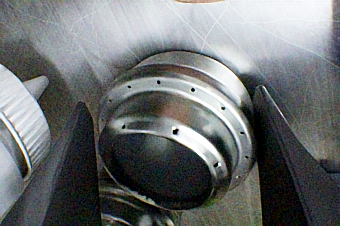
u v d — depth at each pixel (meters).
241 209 0.160
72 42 0.124
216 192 0.088
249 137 0.089
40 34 0.128
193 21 0.100
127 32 0.112
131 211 0.137
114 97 0.098
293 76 0.100
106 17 0.111
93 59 0.127
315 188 0.062
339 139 0.109
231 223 0.173
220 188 0.088
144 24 0.108
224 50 0.103
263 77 0.105
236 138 0.091
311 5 0.082
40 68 0.142
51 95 0.153
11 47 0.140
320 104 0.102
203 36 0.103
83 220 0.089
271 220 0.086
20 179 0.095
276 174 0.078
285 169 0.070
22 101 0.098
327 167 0.120
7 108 0.091
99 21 0.113
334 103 0.100
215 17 0.097
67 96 0.148
